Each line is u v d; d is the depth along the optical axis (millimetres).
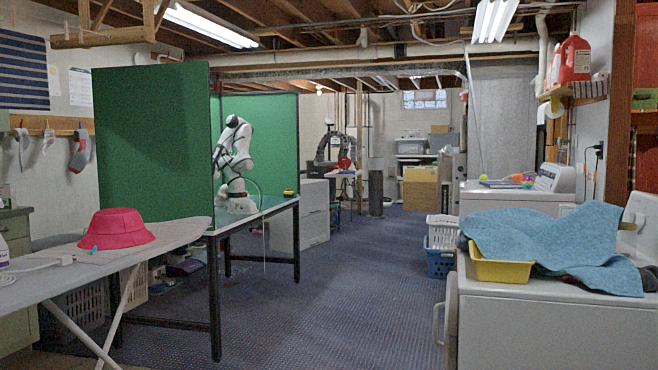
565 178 2728
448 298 1305
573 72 2625
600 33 2672
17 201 2847
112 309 2651
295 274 3874
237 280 3974
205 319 3116
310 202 5117
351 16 4243
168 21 3697
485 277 1089
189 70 2335
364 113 8479
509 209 1379
